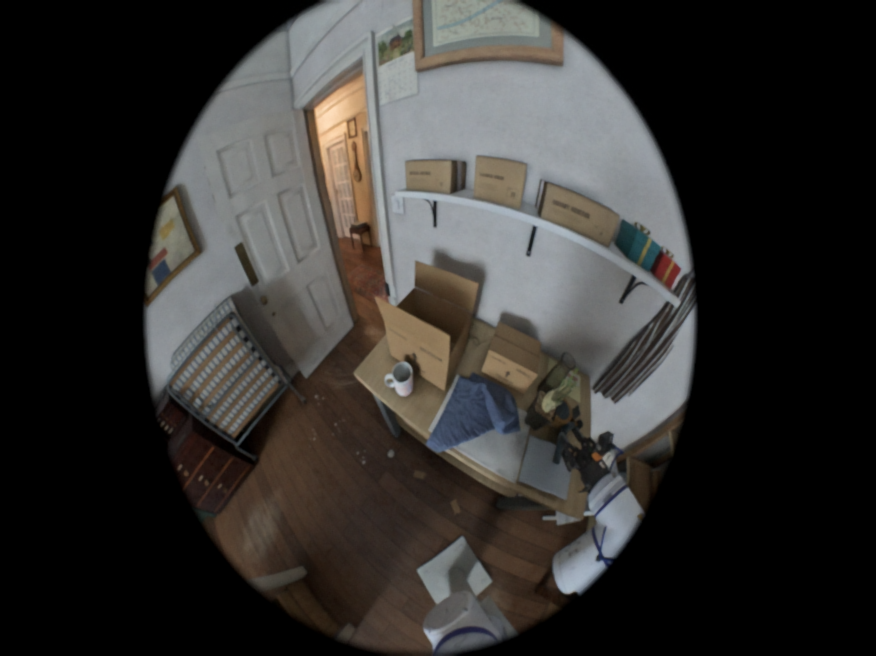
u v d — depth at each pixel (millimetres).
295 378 1680
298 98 732
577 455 294
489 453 525
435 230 843
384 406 950
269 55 409
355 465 1173
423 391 702
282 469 1055
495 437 559
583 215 321
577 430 358
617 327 477
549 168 421
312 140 1009
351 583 588
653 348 343
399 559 738
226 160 521
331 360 1851
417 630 388
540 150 407
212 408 656
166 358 457
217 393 715
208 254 693
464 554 734
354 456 1220
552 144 371
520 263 671
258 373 1015
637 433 515
